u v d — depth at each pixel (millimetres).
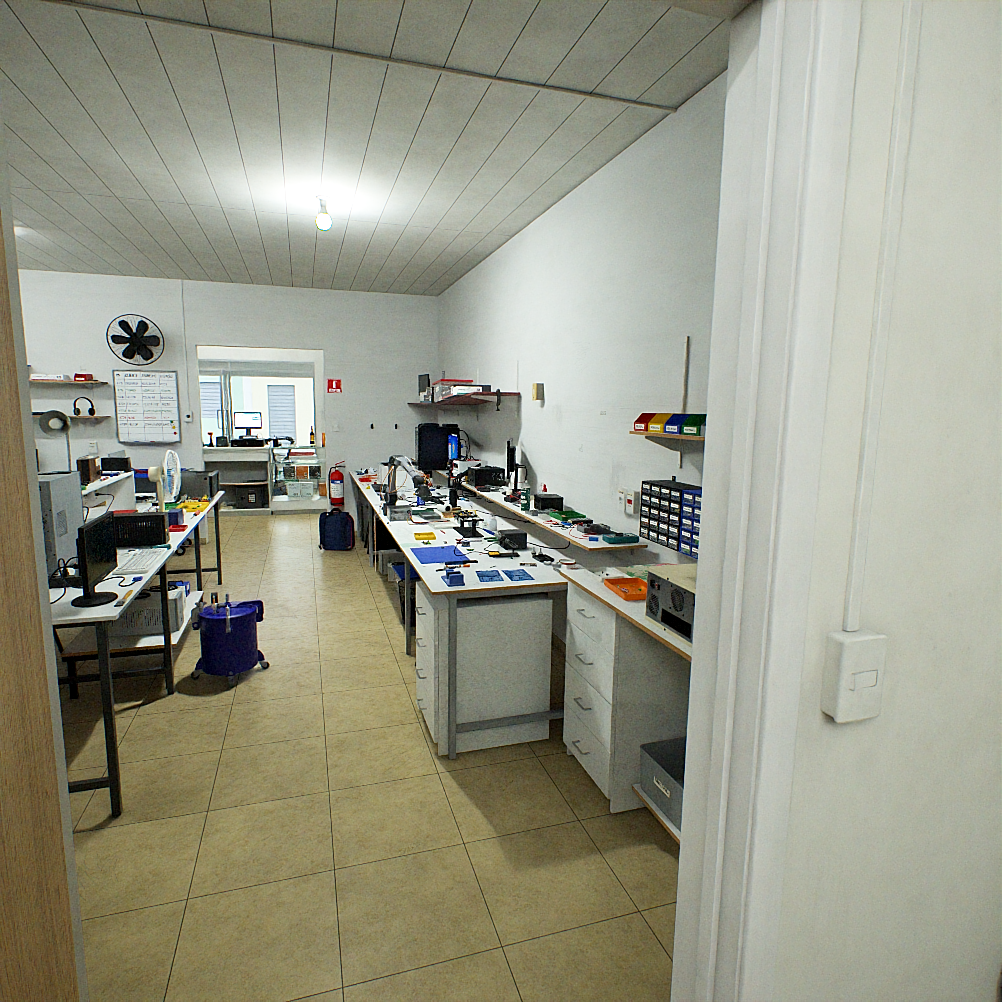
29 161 3299
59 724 710
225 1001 1637
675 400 2702
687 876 998
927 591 892
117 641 3392
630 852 2204
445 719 2779
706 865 929
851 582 836
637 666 2350
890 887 960
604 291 3296
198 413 6678
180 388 6593
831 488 813
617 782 2399
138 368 6451
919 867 974
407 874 2087
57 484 2724
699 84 2425
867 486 818
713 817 909
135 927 1863
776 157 765
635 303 2996
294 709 3200
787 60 743
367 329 7069
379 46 2195
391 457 4284
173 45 2206
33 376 5993
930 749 942
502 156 3151
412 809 2422
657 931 1873
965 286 831
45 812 553
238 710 3182
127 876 2063
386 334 7139
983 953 1055
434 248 5027
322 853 2179
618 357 3173
